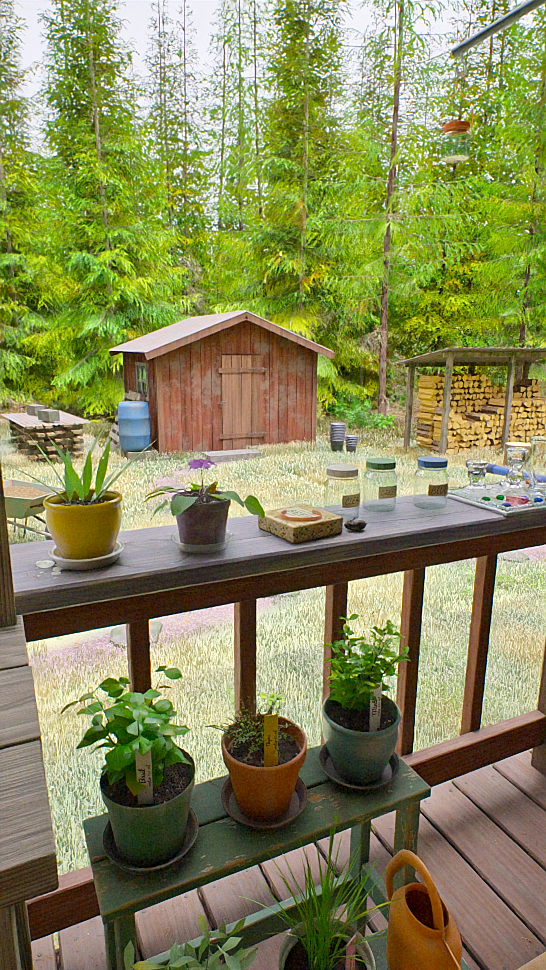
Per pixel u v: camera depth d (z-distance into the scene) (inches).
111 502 36.37
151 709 30.43
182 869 30.99
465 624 174.34
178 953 29.03
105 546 37.01
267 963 44.37
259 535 43.50
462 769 58.79
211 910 48.51
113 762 29.77
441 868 52.53
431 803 60.06
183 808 31.03
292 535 41.52
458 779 63.40
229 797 35.74
